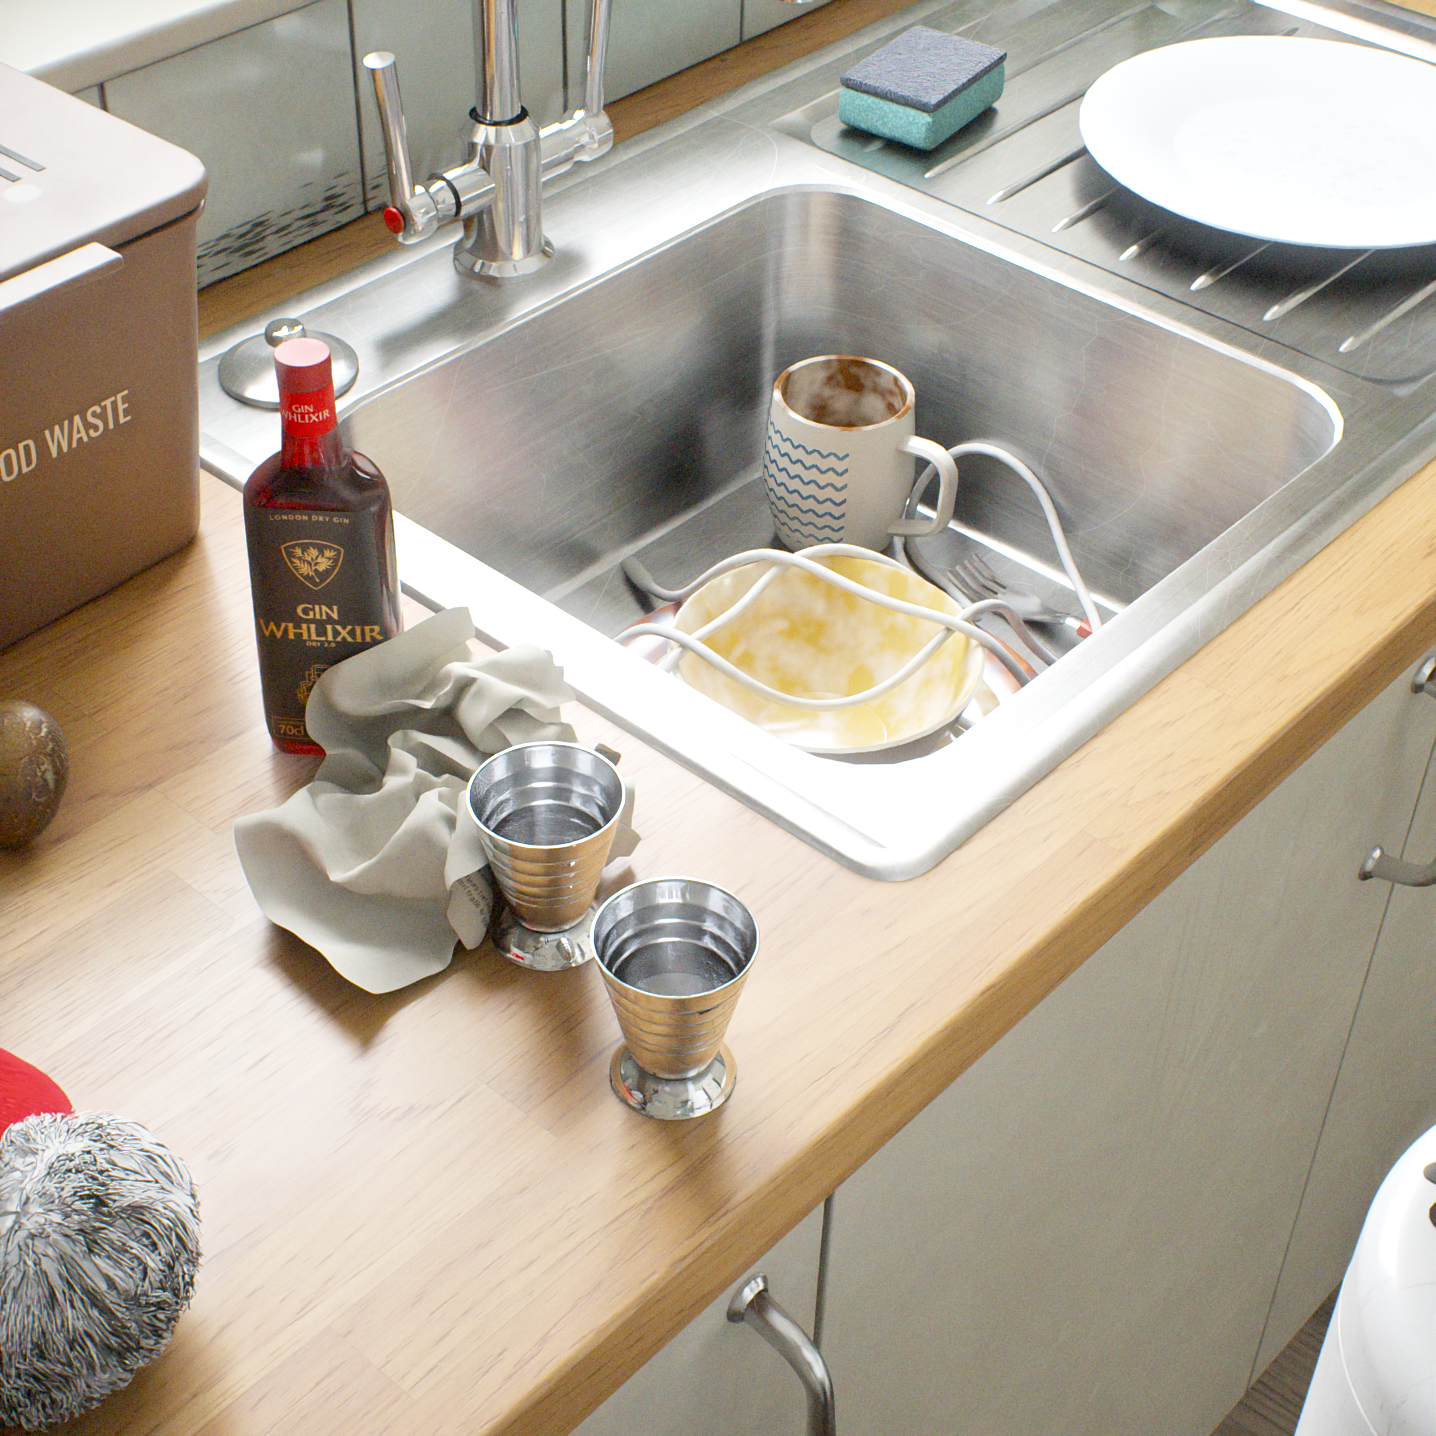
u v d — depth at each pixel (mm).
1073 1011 994
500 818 850
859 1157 827
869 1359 997
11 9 1113
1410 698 1158
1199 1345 1440
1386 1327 537
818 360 1320
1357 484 1097
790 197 1314
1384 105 1393
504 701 889
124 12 1114
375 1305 740
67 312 913
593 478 1291
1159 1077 1129
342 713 902
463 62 1278
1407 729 1179
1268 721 970
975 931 873
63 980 843
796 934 869
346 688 901
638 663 985
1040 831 915
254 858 854
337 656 901
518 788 851
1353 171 1335
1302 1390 1786
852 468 1279
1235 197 1308
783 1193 790
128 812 911
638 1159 787
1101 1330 1255
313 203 1241
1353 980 1323
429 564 1034
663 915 801
